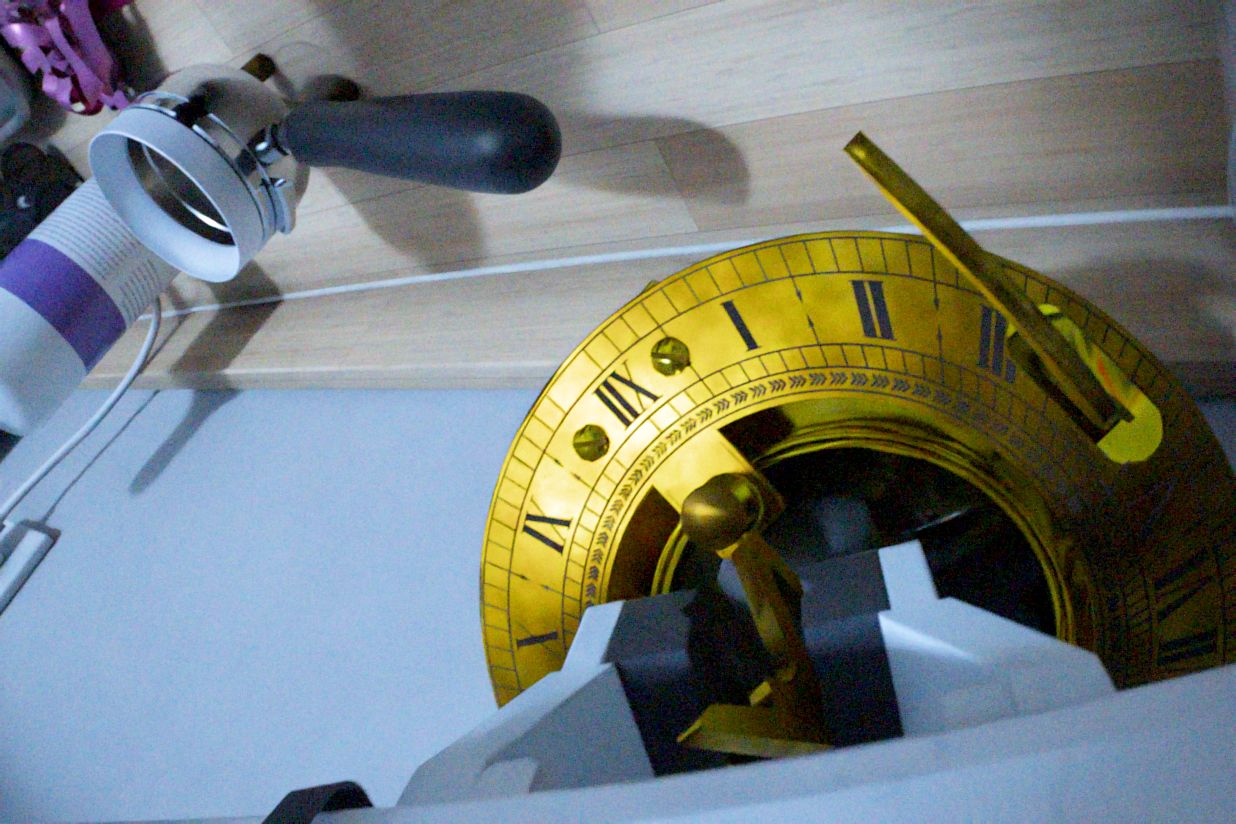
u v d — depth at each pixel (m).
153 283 0.435
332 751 0.266
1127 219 0.242
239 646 0.324
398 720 0.263
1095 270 0.235
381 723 0.265
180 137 0.270
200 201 0.332
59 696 0.359
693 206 0.316
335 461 0.383
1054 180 0.245
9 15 0.344
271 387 0.453
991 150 0.247
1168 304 0.215
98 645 0.372
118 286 0.413
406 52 0.310
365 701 0.275
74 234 0.399
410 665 0.277
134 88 0.394
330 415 0.414
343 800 0.073
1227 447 0.201
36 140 0.474
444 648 0.276
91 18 0.331
